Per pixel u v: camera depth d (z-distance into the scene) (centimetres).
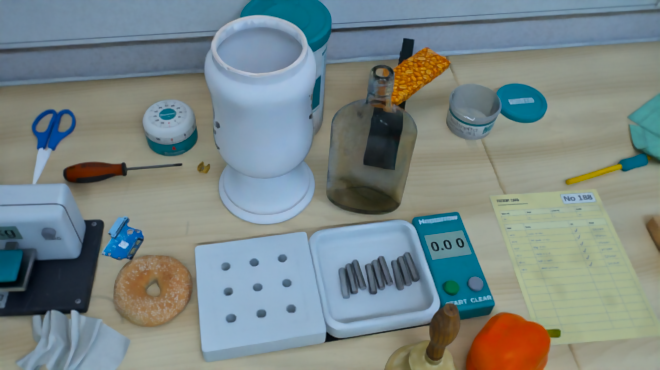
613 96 94.1
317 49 73.2
